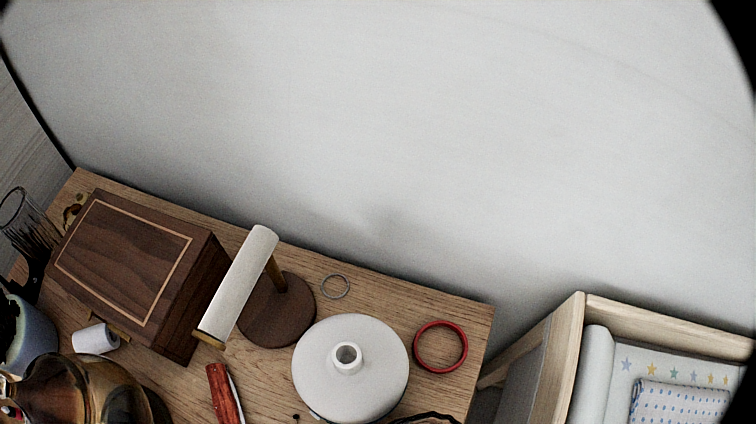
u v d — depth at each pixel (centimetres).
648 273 34.1
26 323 38.1
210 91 36.8
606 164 26.2
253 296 49.6
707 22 12.4
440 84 27.2
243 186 51.2
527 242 38.8
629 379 35.4
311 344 35.5
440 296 50.5
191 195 60.5
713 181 21.0
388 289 51.4
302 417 41.7
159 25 30.4
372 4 23.3
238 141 42.7
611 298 41.0
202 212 64.7
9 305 36.2
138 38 32.6
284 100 34.5
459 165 33.6
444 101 28.4
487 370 67.6
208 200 59.4
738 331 33.4
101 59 37.5
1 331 33.0
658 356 36.3
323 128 36.0
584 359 34.9
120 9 29.4
